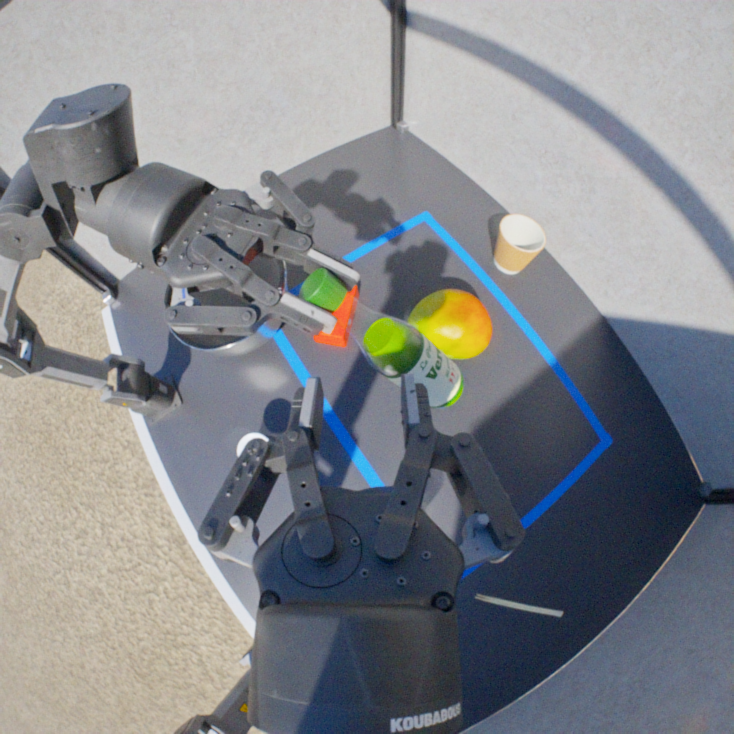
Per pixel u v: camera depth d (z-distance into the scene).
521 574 0.538
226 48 0.439
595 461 0.591
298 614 0.082
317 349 0.684
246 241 0.205
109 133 0.131
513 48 0.411
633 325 0.607
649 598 0.449
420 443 0.153
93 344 1.689
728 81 0.134
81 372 0.431
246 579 0.556
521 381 0.648
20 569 1.239
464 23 0.437
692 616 0.303
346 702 0.060
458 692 0.072
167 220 0.175
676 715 0.144
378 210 0.783
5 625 1.045
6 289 0.195
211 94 0.520
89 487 1.436
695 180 0.298
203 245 0.189
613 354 0.655
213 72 0.475
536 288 0.707
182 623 1.227
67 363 0.407
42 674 0.951
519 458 0.605
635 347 0.631
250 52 0.477
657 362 0.583
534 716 0.363
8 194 0.127
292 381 0.667
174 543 1.356
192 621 1.233
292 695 0.063
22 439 1.524
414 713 0.059
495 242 0.745
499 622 0.510
